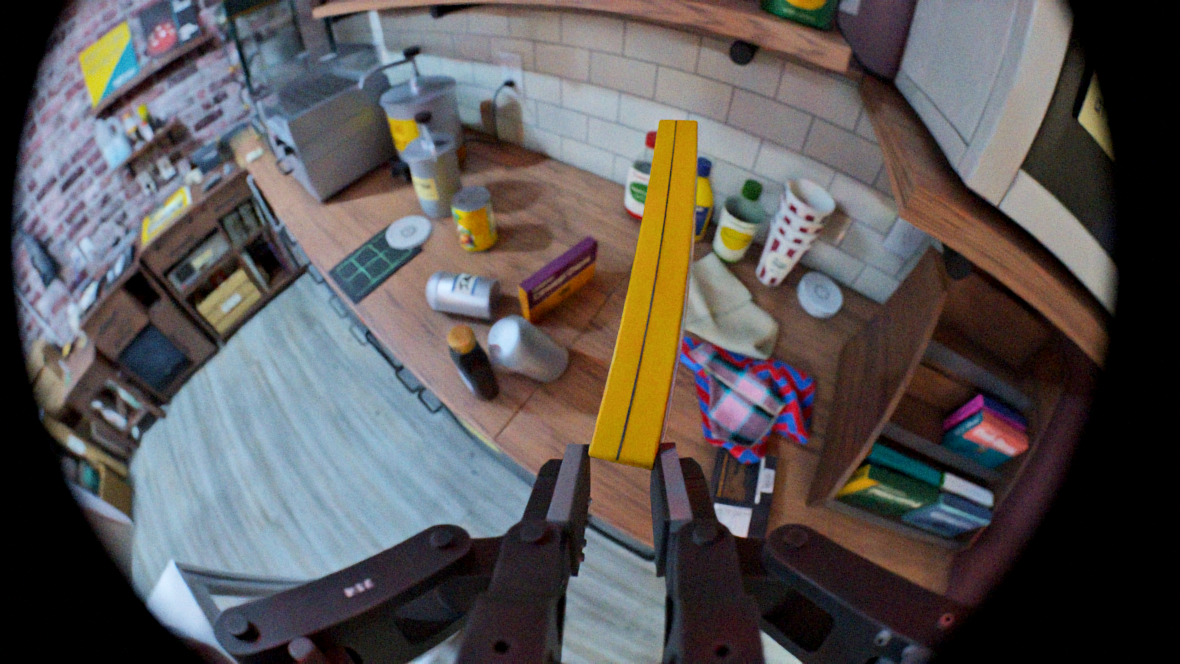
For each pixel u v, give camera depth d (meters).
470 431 0.921
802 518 0.324
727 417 0.445
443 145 0.692
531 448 0.429
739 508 0.338
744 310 0.576
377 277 0.636
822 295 0.577
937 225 0.168
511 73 0.836
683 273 0.120
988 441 0.203
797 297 0.602
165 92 0.947
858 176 0.493
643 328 0.112
